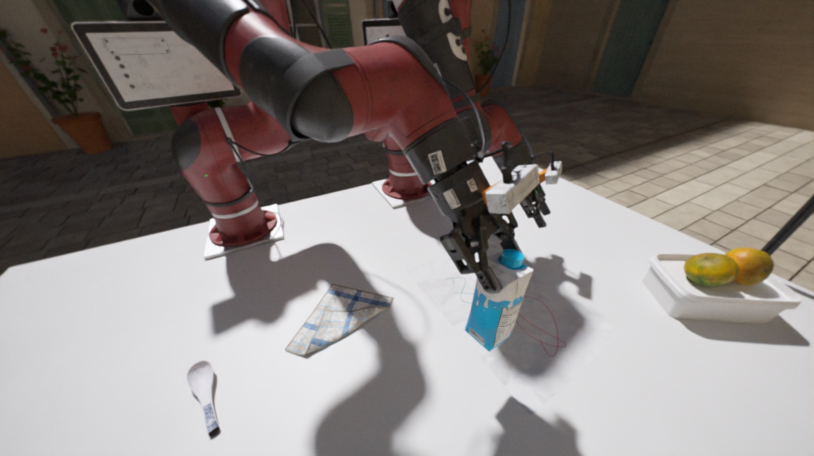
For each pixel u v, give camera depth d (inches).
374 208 40.98
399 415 18.89
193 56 25.70
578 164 129.18
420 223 37.52
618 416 18.52
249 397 20.06
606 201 40.98
